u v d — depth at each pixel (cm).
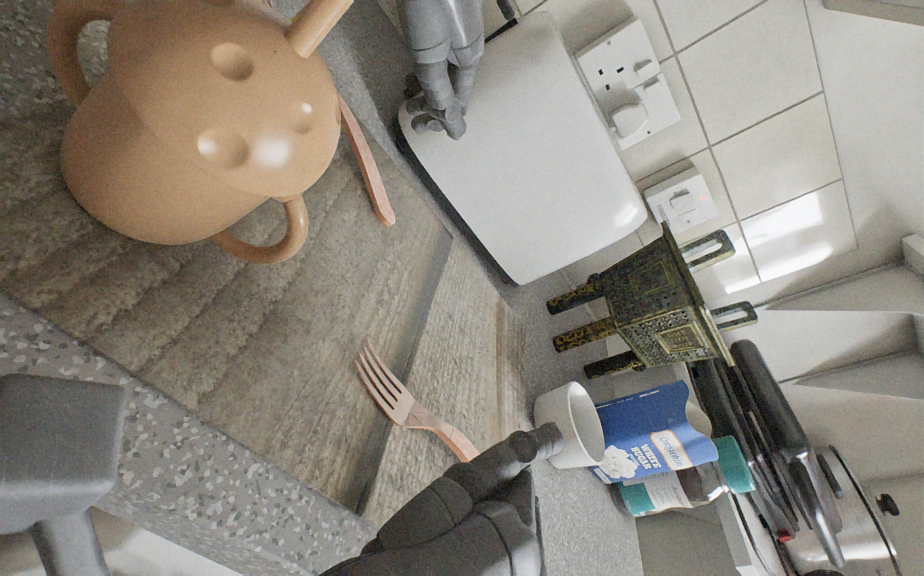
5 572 26.6
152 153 14.7
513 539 17.1
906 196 65.4
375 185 35.7
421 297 36.8
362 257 32.2
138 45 13.3
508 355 46.5
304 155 16.1
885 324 80.2
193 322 19.9
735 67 57.1
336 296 28.3
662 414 47.9
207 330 20.3
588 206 45.4
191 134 13.6
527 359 51.1
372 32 51.2
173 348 18.8
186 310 19.9
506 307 51.3
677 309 51.5
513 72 38.7
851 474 85.1
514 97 39.5
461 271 45.1
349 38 45.5
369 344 27.9
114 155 15.1
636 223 47.5
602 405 53.6
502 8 40.6
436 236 43.5
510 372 45.3
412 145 43.5
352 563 15.2
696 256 75.3
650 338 57.6
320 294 27.2
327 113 16.4
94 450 9.0
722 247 50.2
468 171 44.1
